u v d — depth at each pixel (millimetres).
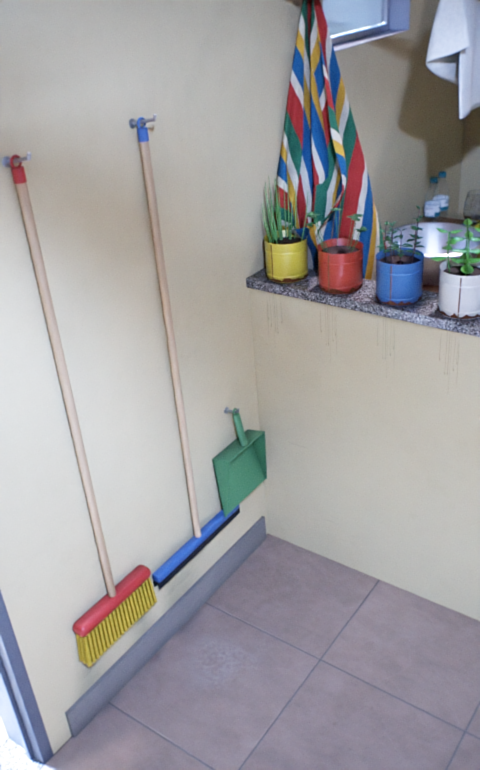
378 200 2855
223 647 2339
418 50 2825
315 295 2138
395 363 2104
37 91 1508
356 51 2465
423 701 2128
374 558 2508
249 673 2249
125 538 2091
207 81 1912
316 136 2218
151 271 1913
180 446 2198
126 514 2069
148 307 1937
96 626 2002
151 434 2074
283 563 2636
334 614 2423
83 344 1781
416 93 2899
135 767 2015
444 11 1805
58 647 1971
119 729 2116
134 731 2108
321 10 2127
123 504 2048
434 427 2126
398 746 2016
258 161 2172
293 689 2191
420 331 2010
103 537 1952
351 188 2433
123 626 2106
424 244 2869
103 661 2146
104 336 1831
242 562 2647
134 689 2228
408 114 2886
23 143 1511
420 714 2094
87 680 2106
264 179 2217
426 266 2605
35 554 1819
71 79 1569
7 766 2042
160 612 2323
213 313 2172
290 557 2659
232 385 2344
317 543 2641
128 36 1665
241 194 2144
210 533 2367
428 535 2323
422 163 3100
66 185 1625
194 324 2112
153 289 1936
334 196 2295
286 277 2197
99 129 1662
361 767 1972
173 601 2368
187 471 2200
